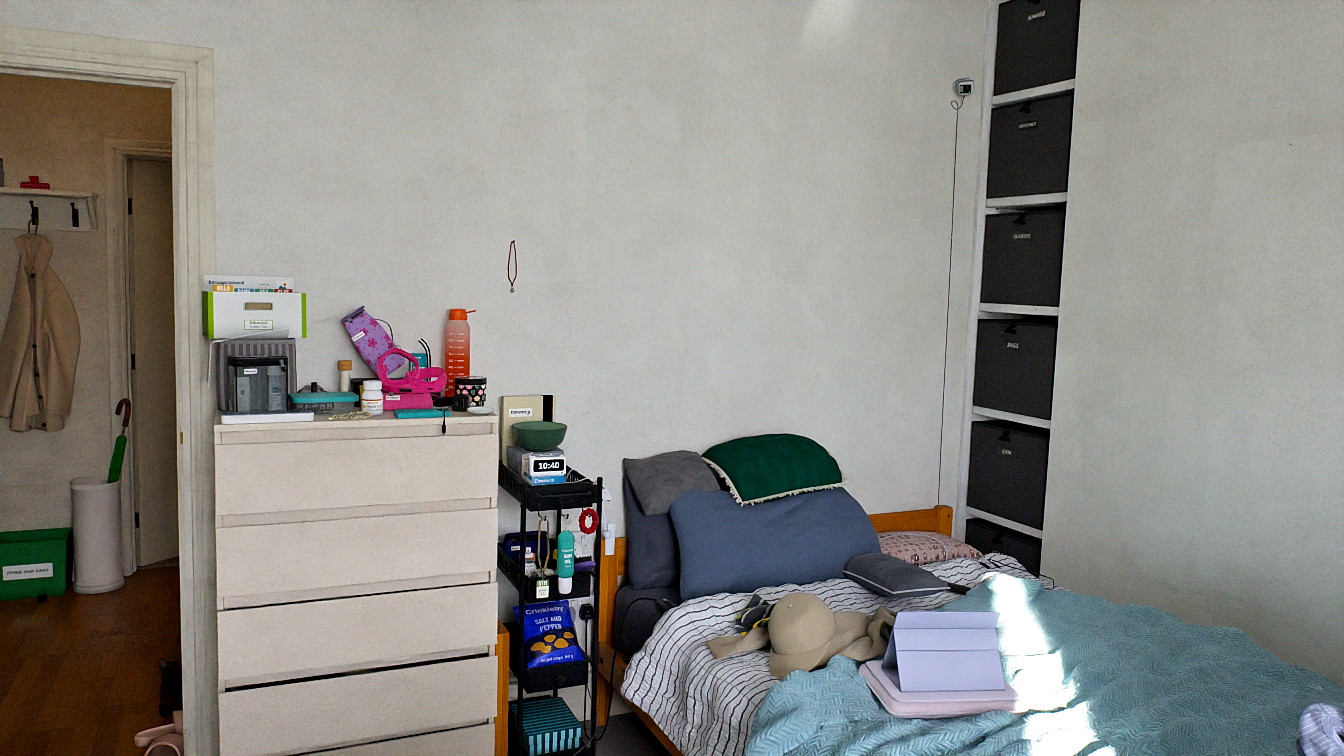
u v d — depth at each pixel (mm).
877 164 3481
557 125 2963
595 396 3110
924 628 2200
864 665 2288
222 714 2307
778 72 3270
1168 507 2935
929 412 3703
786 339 3394
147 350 4542
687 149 3157
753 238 3296
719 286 3259
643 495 3031
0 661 3480
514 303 2964
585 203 3027
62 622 3876
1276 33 2609
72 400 4322
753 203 3282
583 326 3067
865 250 3498
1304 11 2538
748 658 2461
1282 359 2605
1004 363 3585
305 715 2390
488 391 2958
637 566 3042
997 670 2184
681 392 3240
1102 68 3143
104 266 4321
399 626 2476
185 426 2600
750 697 2244
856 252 3482
